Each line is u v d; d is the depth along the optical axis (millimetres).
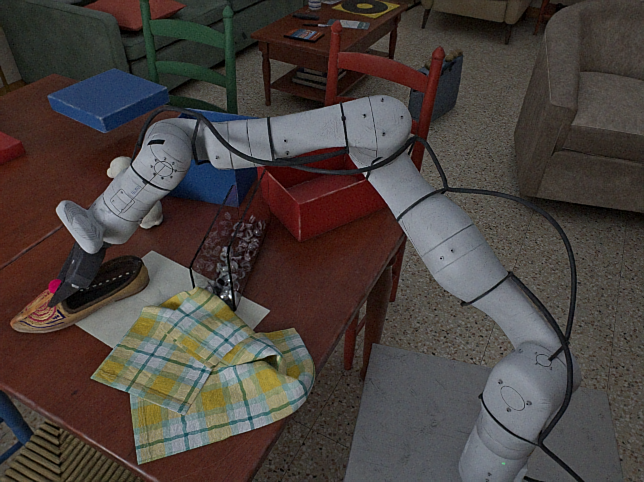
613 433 952
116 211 756
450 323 1885
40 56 2904
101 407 770
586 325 1891
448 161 2719
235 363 802
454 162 2713
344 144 724
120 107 1229
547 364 669
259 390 784
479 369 1053
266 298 942
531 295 682
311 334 882
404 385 1020
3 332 871
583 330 1873
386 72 1496
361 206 1104
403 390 1012
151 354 840
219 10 3239
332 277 987
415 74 1437
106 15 2548
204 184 1123
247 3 3471
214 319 883
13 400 1611
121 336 869
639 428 1584
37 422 1557
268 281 975
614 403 1648
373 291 1389
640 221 2367
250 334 858
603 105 2154
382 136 721
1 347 847
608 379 1716
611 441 940
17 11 2772
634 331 1874
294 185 1205
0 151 1241
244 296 945
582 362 1766
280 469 1465
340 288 965
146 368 818
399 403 990
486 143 2869
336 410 1609
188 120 747
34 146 1321
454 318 1903
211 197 1144
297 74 3096
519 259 2154
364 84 3416
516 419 696
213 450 723
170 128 727
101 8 2784
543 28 4331
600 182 2186
